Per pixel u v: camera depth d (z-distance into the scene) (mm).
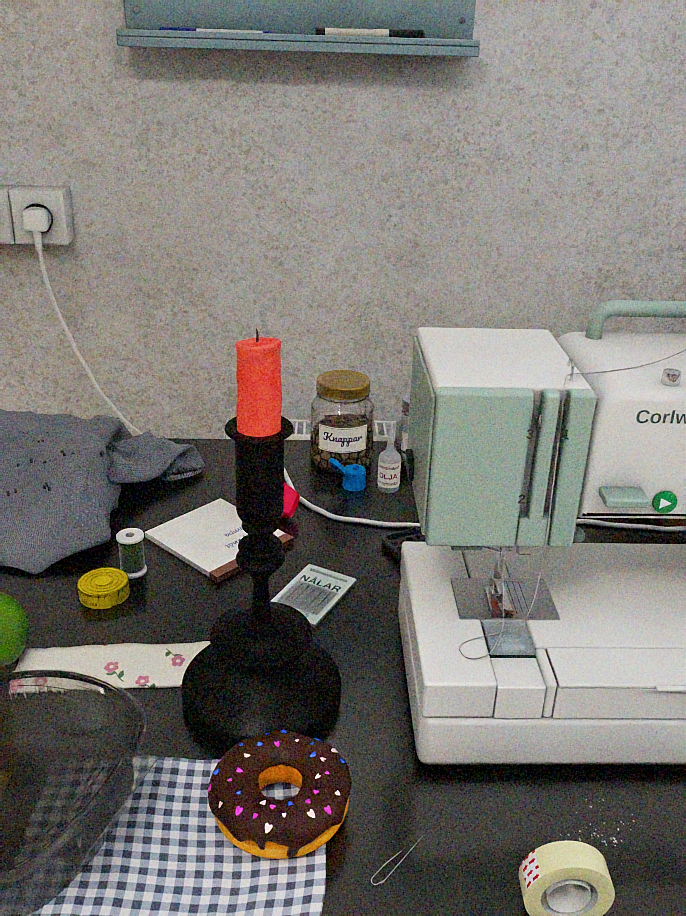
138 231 1280
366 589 865
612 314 662
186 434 1426
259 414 593
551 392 570
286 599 839
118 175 1245
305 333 1356
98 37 1167
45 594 842
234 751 618
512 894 565
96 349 1358
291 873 572
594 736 642
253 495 618
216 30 1138
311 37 1105
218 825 591
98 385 1384
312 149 1237
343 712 710
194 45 1106
